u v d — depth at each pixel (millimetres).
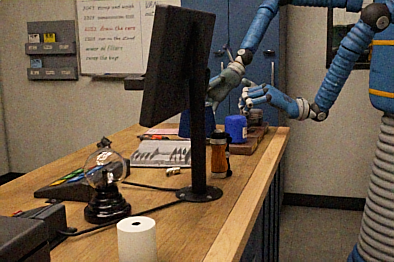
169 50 914
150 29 3502
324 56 3191
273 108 2872
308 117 1777
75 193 1089
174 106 1036
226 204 1055
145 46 3542
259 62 2838
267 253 1594
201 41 1038
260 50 2821
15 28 3856
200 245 850
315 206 3424
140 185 1167
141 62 3579
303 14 3173
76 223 964
